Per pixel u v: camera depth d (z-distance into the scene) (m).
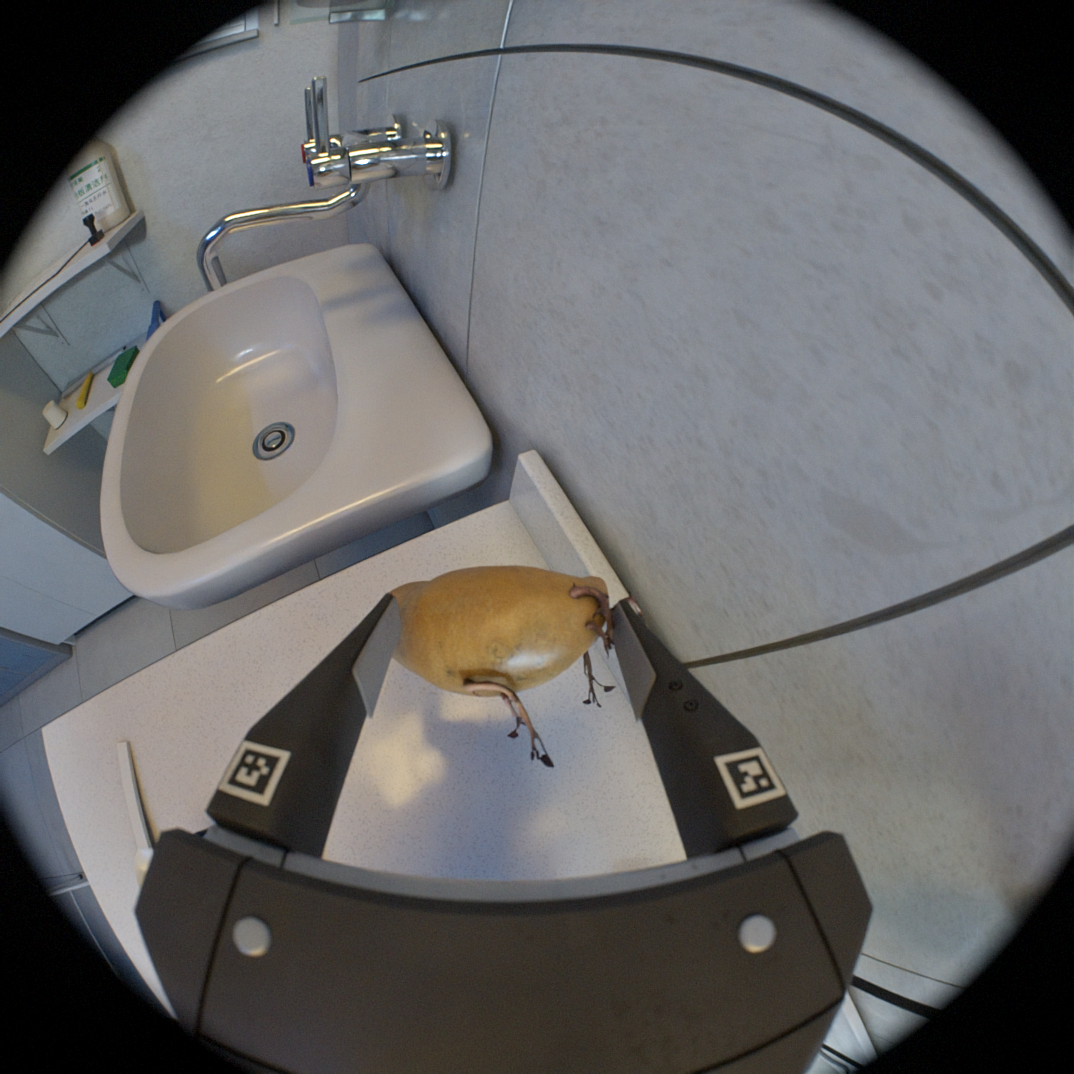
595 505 0.213
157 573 0.178
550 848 0.189
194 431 0.348
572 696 0.235
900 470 0.066
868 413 0.068
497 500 0.396
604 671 0.247
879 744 0.089
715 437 0.119
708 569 0.150
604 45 0.051
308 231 0.598
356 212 0.499
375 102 0.205
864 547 0.083
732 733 0.068
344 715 0.074
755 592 0.130
